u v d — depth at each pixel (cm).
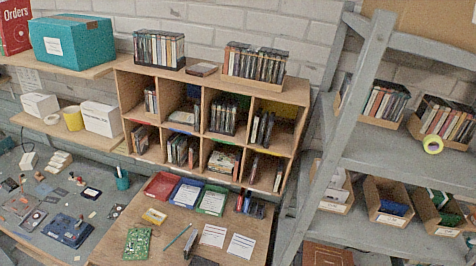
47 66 82.0
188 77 77.1
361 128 64.5
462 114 56.4
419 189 78.3
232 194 126.9
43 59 84.4
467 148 62.5
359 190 83.0
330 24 77.6
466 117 56.0
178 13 88.0
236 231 108.7
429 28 39.0
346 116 46.6
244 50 71.1
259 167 103.3
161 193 122.1
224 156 99.1
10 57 88.4
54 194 120.5
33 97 107.4
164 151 95.7
